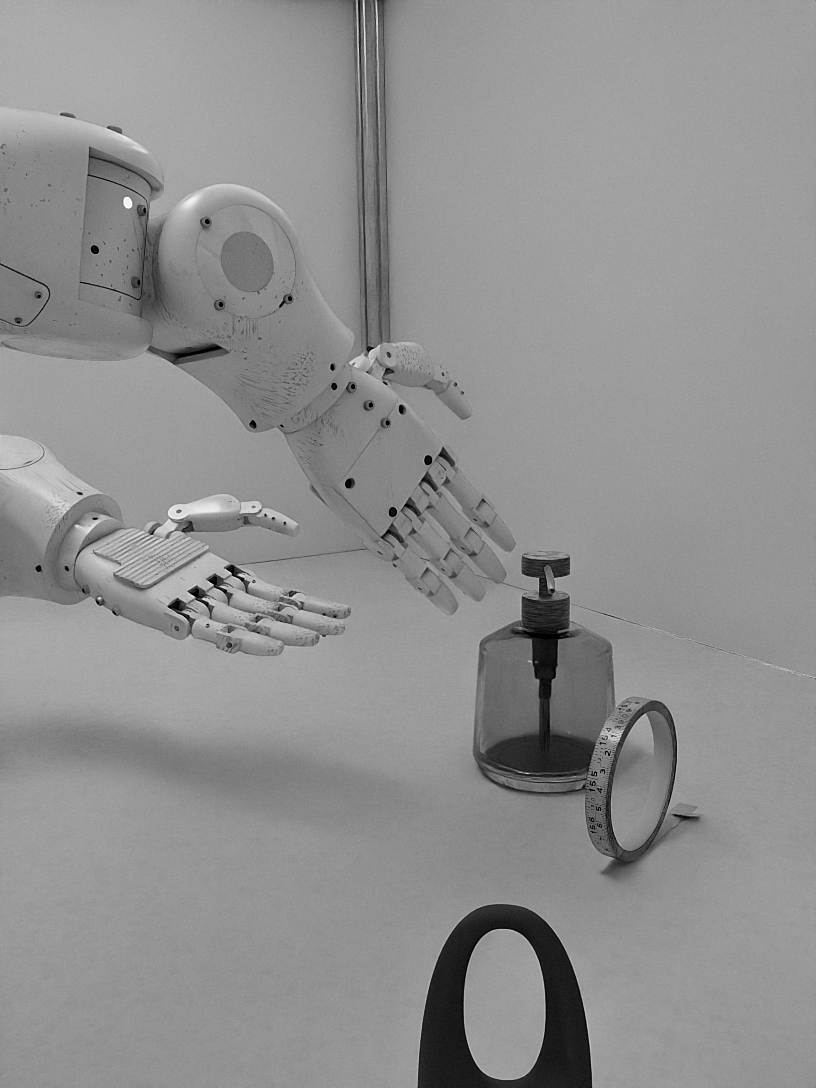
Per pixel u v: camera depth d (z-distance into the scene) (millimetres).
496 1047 437
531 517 1228
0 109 444
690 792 681
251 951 510
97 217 478
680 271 989
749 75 898
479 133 1235
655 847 608
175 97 1294
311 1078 420
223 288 503
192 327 509
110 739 792
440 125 1302
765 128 890
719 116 931
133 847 619
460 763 735
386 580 1317
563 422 1160
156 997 475
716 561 990
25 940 523
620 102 1033
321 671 950
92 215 477
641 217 1025
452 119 1279
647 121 1005
